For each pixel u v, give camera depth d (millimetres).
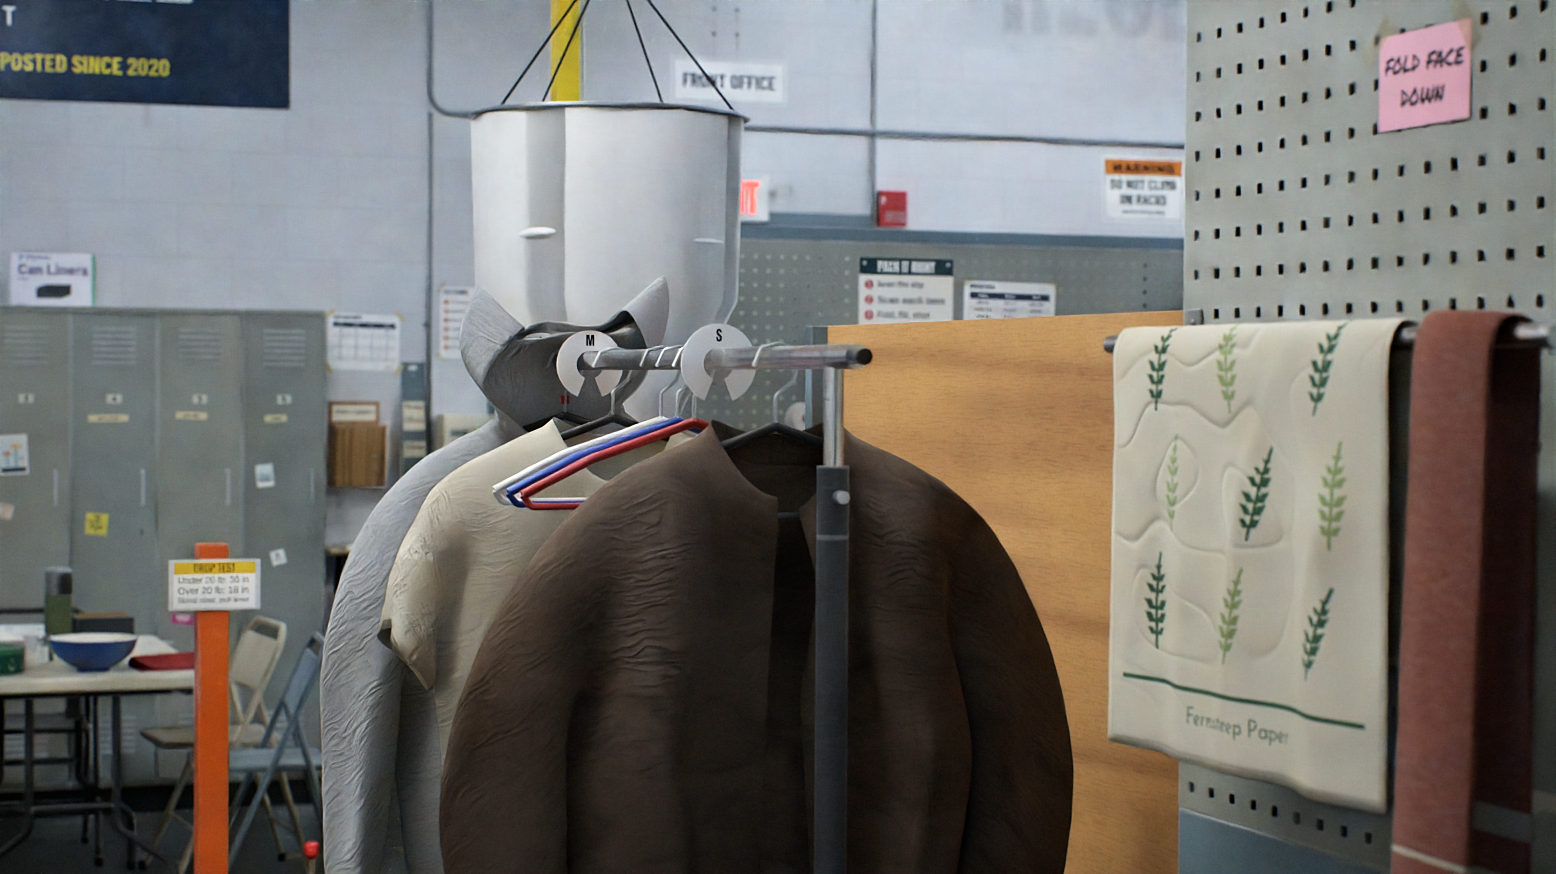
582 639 2690
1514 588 2003
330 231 10337
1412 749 2050
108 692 7588
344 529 10382
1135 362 2477
